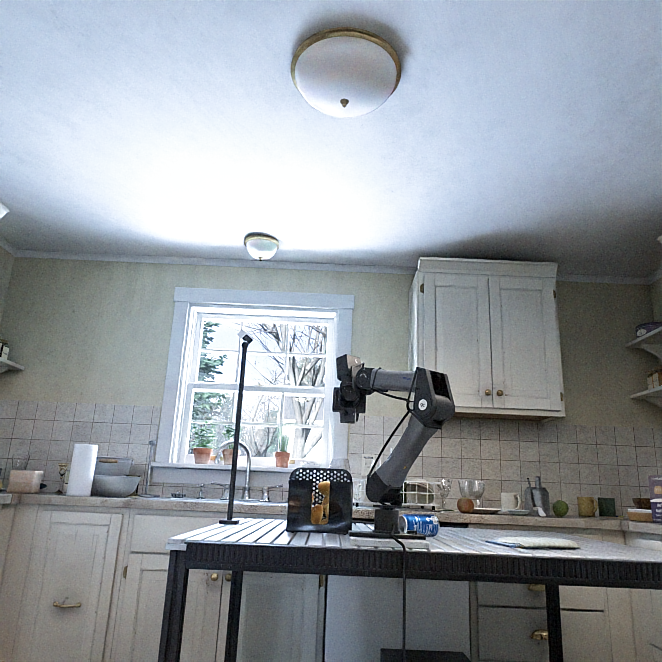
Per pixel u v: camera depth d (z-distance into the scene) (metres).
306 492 1.660
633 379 3.240
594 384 3.229
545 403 2.861
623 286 3.396
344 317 3.302
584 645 2.298
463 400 2.860
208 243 3.176
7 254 3.327
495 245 3.042
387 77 1.747
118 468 2.810
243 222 2.906
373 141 2.190
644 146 2.147
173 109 2.054
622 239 2.909
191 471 3.054
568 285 3.394
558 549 1.467
